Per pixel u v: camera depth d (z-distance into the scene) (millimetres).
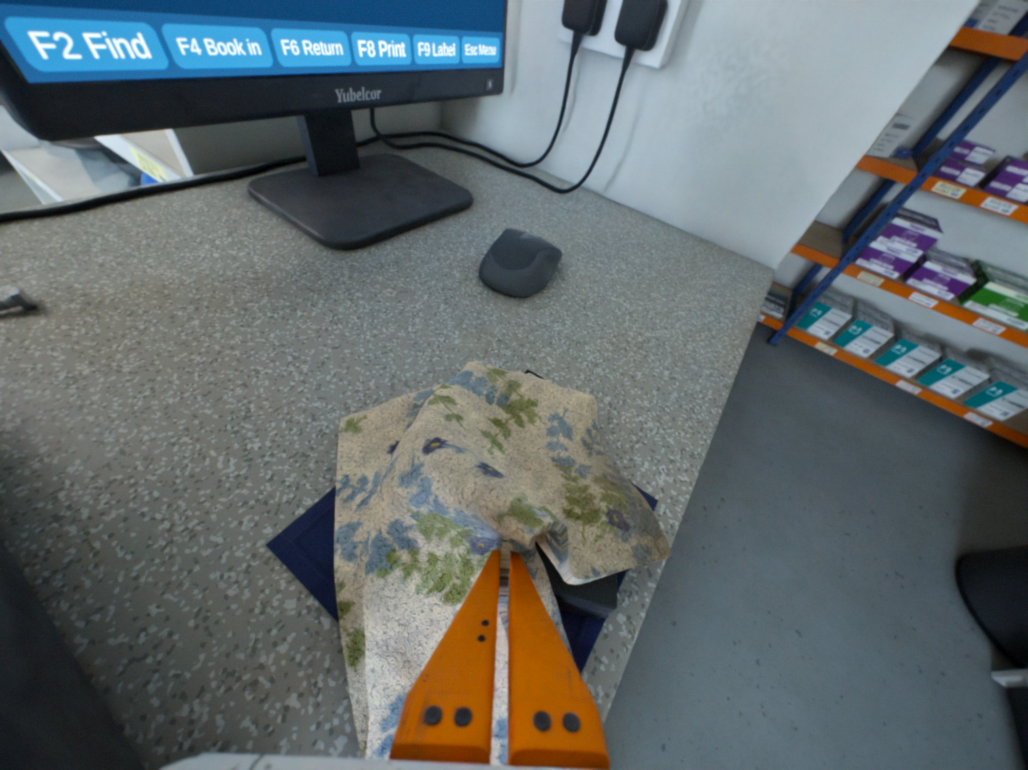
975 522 1431
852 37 373
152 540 187
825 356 2022
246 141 462
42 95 236
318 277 346
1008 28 1292
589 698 96
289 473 220
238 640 167
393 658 149
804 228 477
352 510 198
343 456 223
